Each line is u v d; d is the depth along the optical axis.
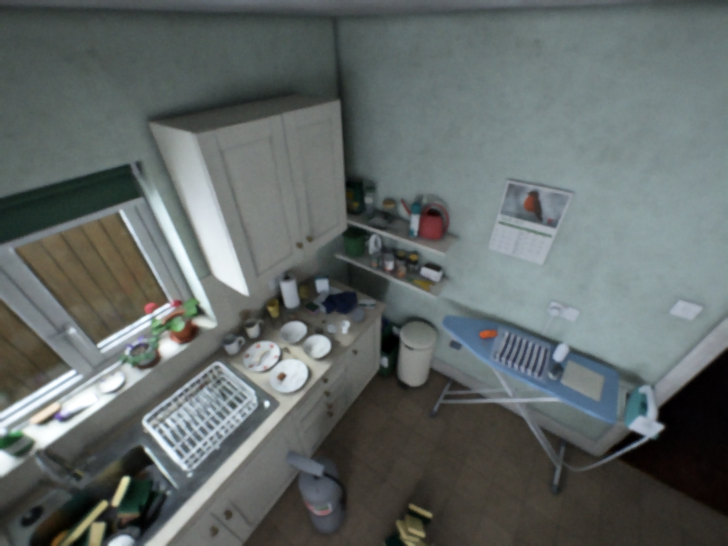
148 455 1.438
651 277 1.428
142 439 1.410
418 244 1.851
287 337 1.854
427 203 1.920
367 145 1.958
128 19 1.001
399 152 1.852
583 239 1.512
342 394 2.110
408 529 1.752
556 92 1.286
